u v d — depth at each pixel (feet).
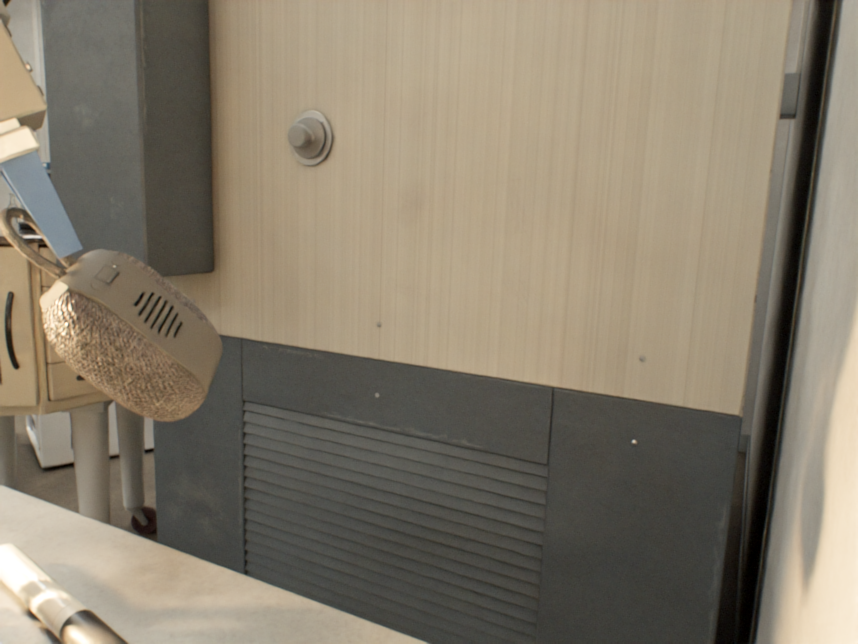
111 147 3.572
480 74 3.099
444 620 3.642
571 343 3.073
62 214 1.159
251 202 3.844
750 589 4.007
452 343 3.361
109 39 3.467
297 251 3.738
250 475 4.159
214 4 3.771
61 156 3.774
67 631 0.906
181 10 3.603
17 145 1.067
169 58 3.567
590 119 2.895
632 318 2.928
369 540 3.799
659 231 2.826
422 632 3.705
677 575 2.992
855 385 1.159
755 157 2.622
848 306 1.359
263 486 4.130
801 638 1.458
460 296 3.304
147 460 8.279
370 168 3.443
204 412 4.263
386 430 3.626
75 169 3.734
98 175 3.651
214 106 3.874
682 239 2.788
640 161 2.823
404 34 3.250
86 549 1.190
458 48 3.131
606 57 2.829
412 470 3.588
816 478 1.535
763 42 2.556
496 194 3.143
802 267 2.878
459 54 3.133
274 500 4.103
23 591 1.001
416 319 3.439
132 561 1.156
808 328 2.221
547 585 3.300
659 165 2.790
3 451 6.033
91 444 5.012
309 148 3.549
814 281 2.211
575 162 2.951
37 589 0.988
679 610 3.010
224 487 4.273
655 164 2.797
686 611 2.995
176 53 3.604
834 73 2.433
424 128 3.269
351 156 3.487
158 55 3.502
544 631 3.343
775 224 8.740
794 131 6.281
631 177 2.849
